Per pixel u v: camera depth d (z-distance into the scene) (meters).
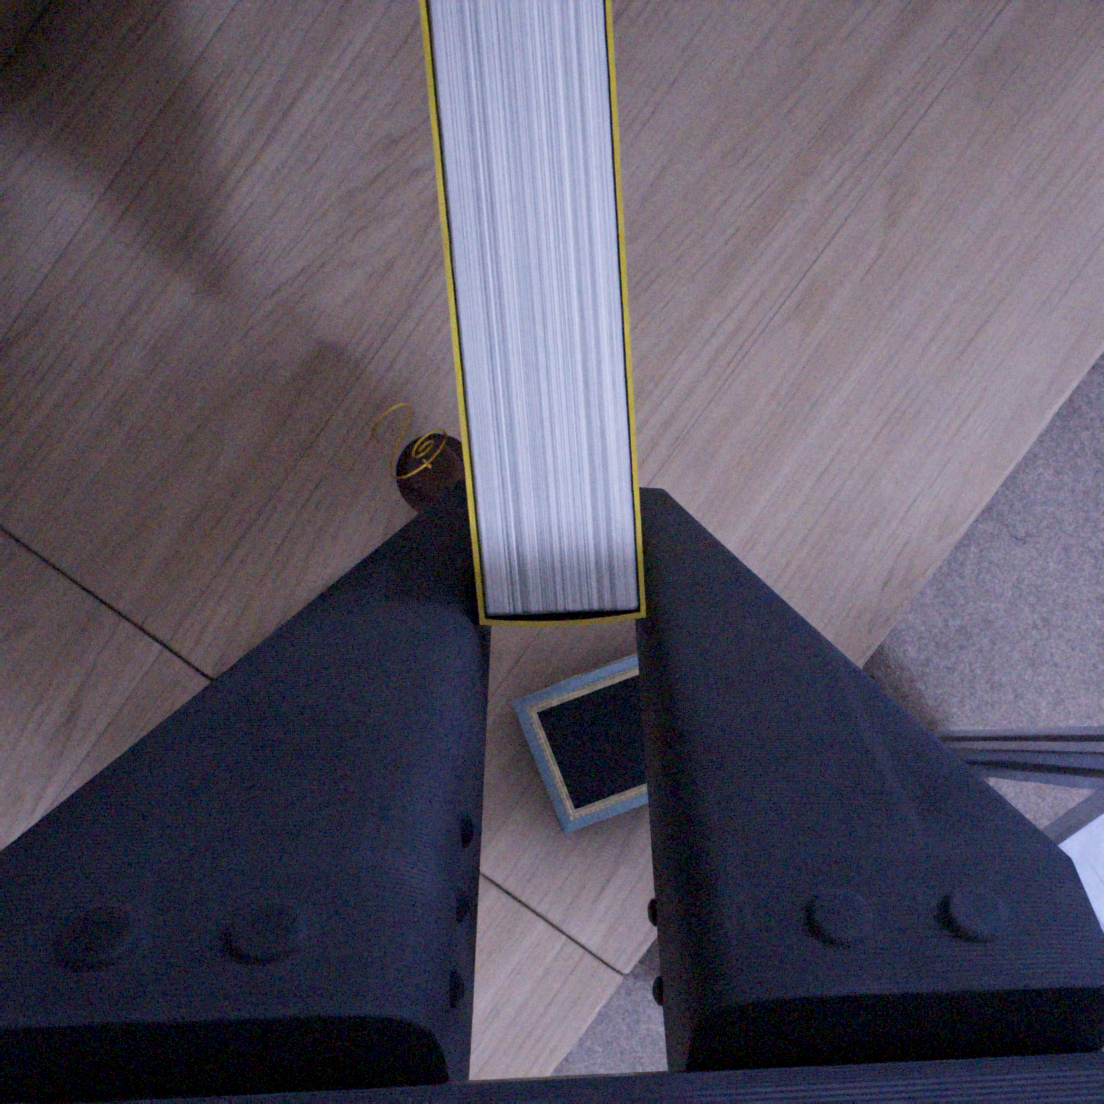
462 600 0.094
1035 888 0.072
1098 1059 0.060
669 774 0.081
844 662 0.092
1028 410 0.494
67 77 0.455
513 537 0.092
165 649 0.484
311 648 0.085
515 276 0.086
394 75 0.463
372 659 0.085
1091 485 1.392
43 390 0.468
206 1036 0.059
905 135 0.478
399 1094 0.053
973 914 0.069
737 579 0.102
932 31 0.474
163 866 0.064
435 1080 0.067
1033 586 1.401
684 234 0.477
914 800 0.077
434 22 0.081
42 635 0.479
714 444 0.488
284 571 0.482
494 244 0.086
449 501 0.110
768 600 0.100
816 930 0.067
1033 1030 0.071
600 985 0.512
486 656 0.103
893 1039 0.070
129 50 0.456
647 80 0.469
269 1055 0.062
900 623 1.396
